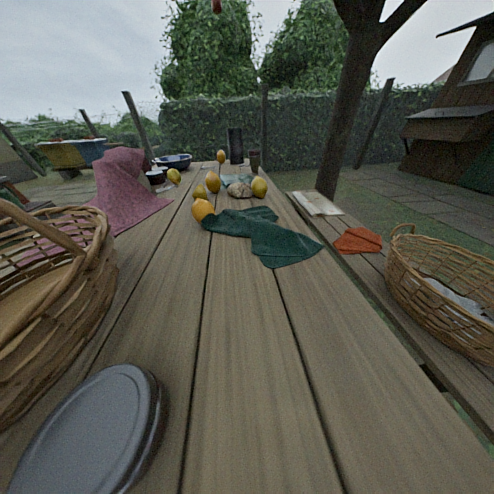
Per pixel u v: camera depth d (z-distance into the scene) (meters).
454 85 2.307
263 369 0.174
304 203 1.139
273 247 0.332
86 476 0.097
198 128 2.886
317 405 0.157
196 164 1.104
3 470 0.130
